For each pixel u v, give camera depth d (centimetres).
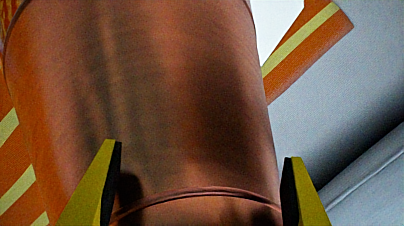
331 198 82.6
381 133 88.7
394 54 80.7
